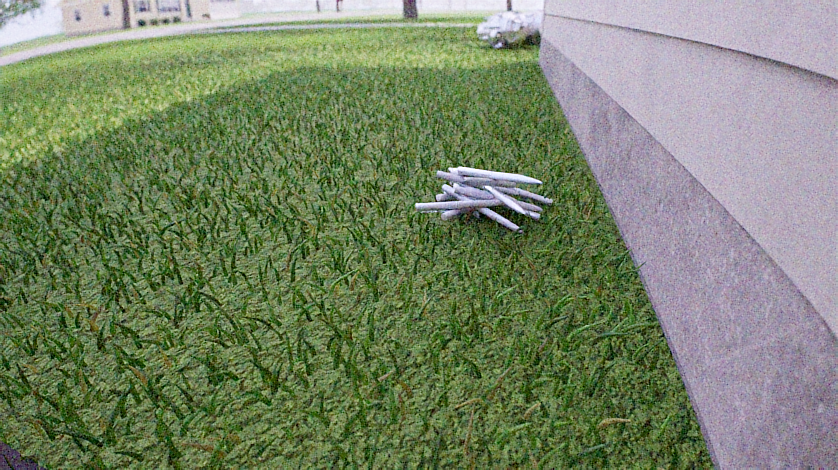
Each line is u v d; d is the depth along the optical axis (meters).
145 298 0.456
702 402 0.314
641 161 0.527
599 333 0.405
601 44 0.805
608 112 0.716
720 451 0.276
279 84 1.736
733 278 0.293
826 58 0.194
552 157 0.873
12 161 0.936
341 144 0.963
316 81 1.784
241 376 0.360
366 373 0.364
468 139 0.992
